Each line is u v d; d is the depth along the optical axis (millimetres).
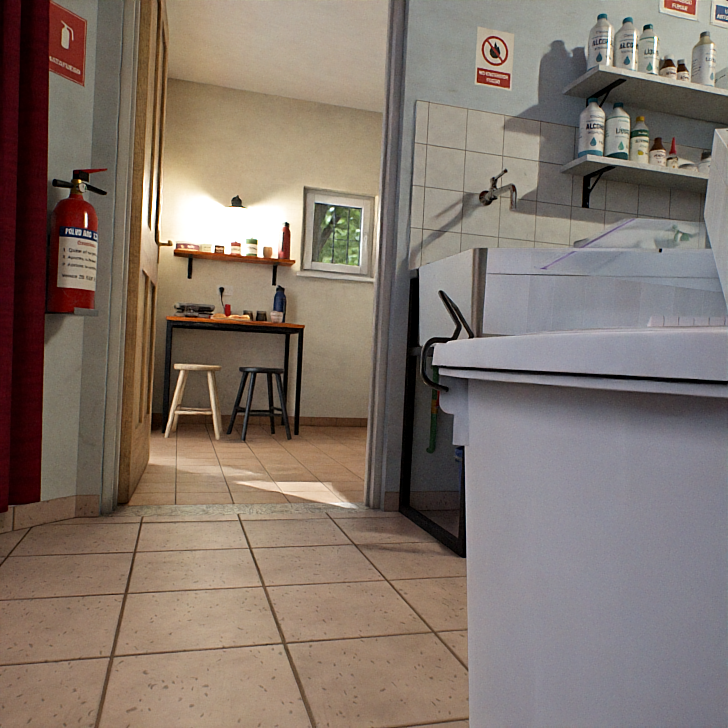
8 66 1606
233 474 2838
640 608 294
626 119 2367
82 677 1039
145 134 2177
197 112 4717
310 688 1039
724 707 271
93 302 1868
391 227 2305
